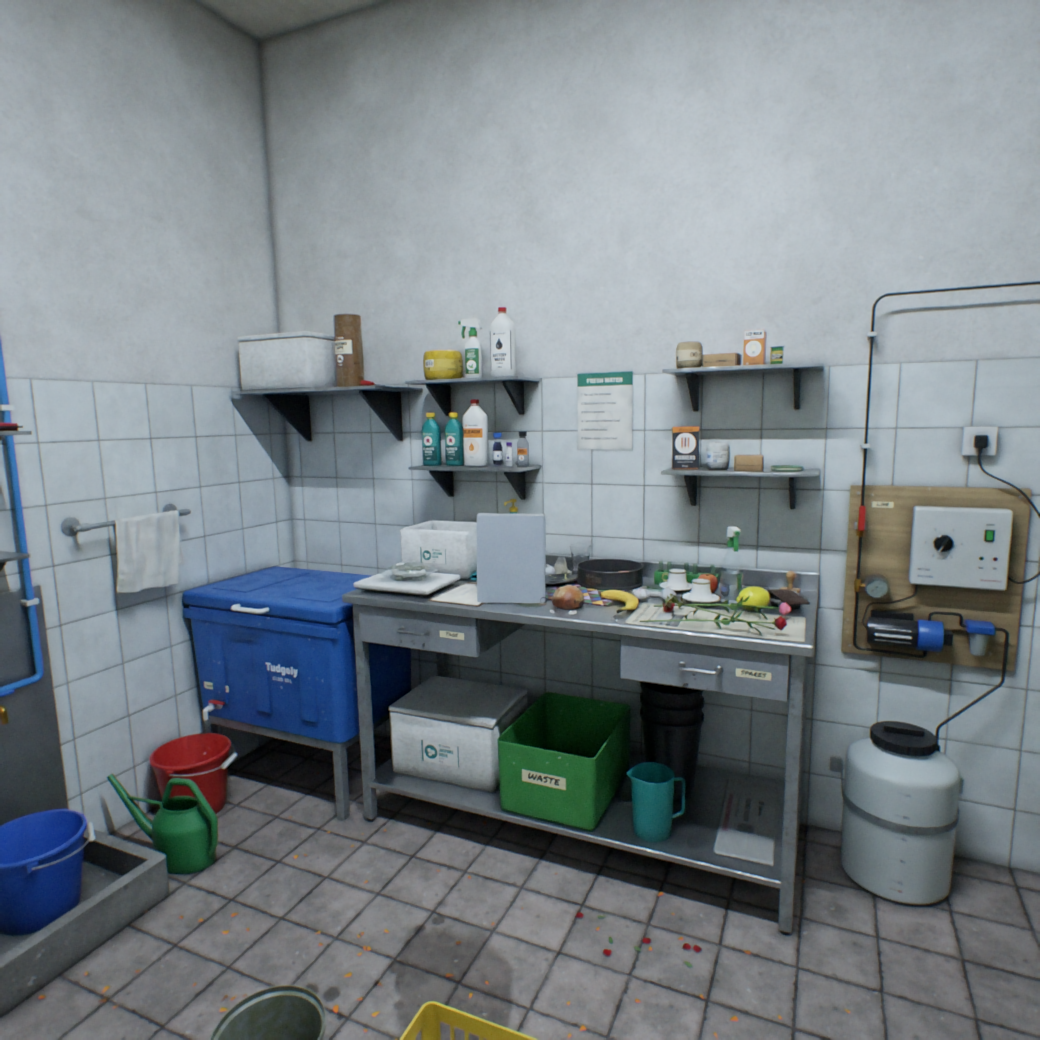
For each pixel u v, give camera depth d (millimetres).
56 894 1965
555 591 2180
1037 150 1921
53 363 2219
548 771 2186
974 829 2231
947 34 1966
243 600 2548
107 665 2432
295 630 2462
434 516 2906
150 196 2501
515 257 2595
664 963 1845
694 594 2164
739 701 2486
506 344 2504
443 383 2654
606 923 1994
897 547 2188
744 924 1981
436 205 2698
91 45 2282
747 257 2266
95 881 2163
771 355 2177
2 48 2043
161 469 2591
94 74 2295
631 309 2445
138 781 2565
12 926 1928
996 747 2172
